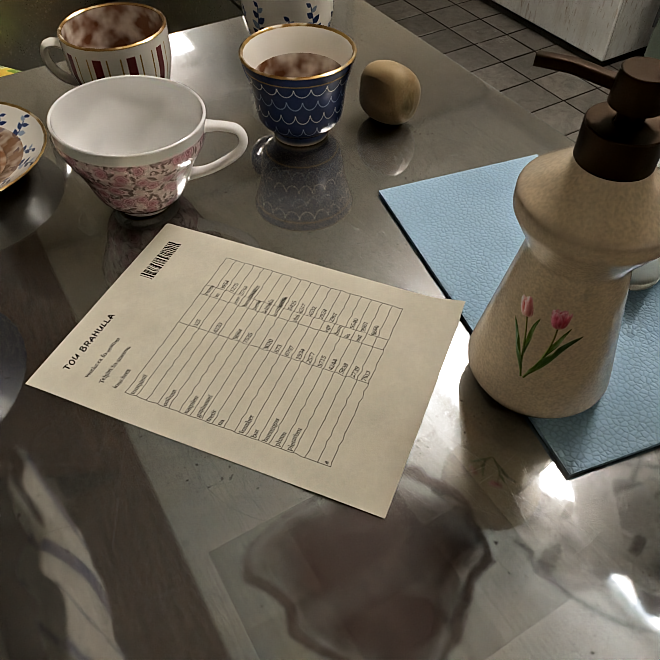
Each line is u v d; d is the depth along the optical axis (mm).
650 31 2298
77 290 408
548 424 338
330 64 504
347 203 463
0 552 298
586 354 299
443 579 289
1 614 281
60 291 407
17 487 320
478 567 292
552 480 321
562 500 314
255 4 553
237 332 384
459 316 388
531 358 306
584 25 2274
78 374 364
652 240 246
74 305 400
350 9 670
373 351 374
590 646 271
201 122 411
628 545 299
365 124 530
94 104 445
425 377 362
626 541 300
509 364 316
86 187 477
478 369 337
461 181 474
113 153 462
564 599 283
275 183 479
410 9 2629
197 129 406
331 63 503
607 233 246
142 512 311
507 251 424
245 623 278
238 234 442
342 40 488
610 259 249
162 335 383
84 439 337
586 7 2239
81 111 440
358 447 333
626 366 362
